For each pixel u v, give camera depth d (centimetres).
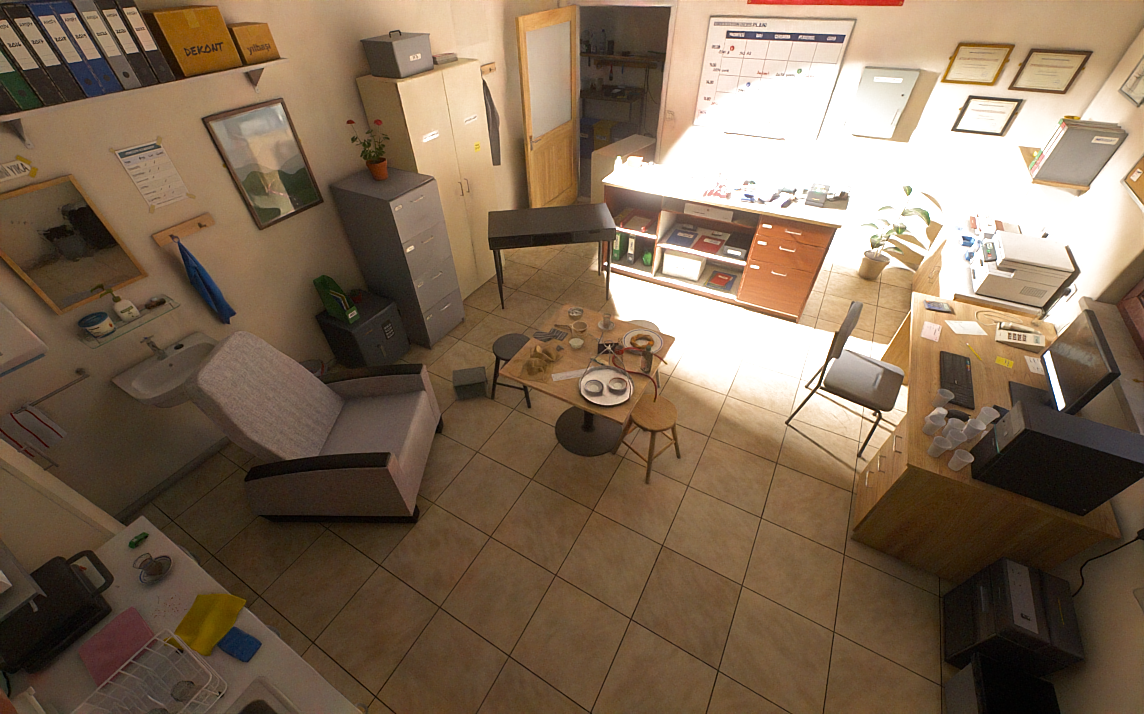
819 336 389.0
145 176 236.0
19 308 212.7
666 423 266.7
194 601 157.3
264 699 135.8
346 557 259.4
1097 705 165.4
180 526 276.9
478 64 356.0
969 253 338.2
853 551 252.9
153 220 245.0
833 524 264.8
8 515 149.7
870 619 227.6
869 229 457.7
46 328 222.8
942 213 420.0
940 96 373.9
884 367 293.7
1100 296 248.0
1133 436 171.6
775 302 399.4
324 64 294.6
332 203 331.2
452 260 374.3
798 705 203.1
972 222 372.4
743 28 411.0
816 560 249.9
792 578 243.3
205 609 155.1
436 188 332.9
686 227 444.5
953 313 287.7
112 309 242.4
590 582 245.0
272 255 306.1
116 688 133.0
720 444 309.2
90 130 213.6
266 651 145.4
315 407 275.2
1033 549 203.7
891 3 356.1
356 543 265.4
